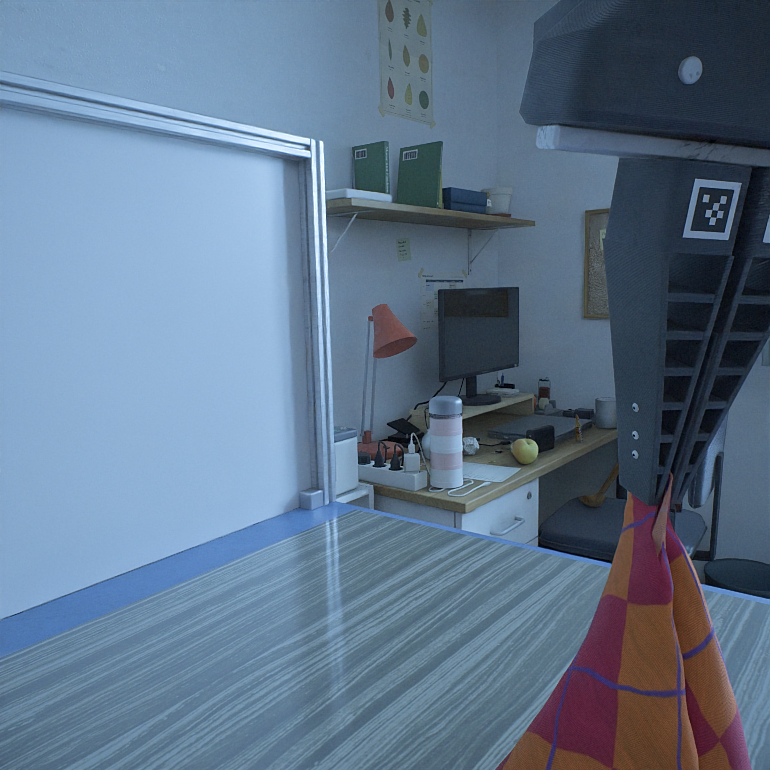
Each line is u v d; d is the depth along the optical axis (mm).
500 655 656
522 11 2632
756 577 2336
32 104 723
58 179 779
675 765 193
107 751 533
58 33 1399
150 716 575
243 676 631
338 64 2033
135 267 863
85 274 812
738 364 198
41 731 559
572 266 2633
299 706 584
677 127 158
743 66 156
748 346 196
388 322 1927
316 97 1973
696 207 170
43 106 732
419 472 1717
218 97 1712
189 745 537
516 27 2656
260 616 747
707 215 172
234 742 539
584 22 154
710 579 2223
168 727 560
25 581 779
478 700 586
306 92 1941
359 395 2209
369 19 2125
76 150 793
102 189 822
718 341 189
